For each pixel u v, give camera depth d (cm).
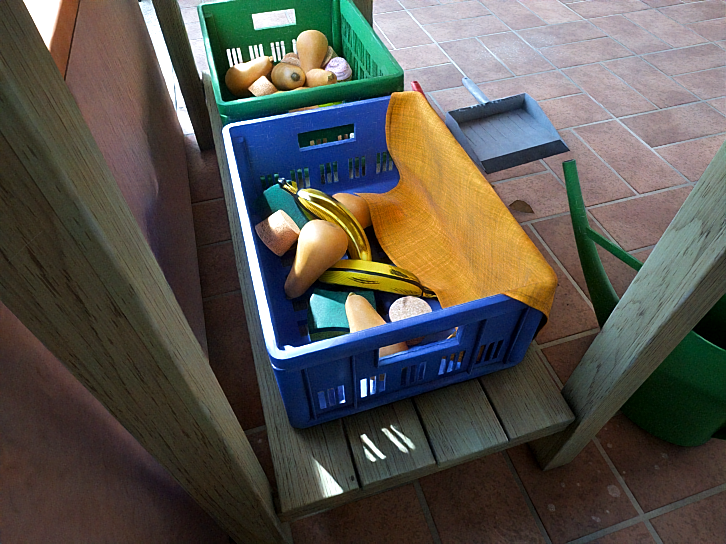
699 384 63.8
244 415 77.9
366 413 58.0
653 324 43.0
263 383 60.8
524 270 53.3
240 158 70.1
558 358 83.8
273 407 58.7
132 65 79.6
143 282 22.0
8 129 14.3
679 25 168.1
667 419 70.5
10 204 16.0
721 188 33.8
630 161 119.2
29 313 19.7
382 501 69.2
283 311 66.5
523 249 52.3
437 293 66.2
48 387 28.3
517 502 68.9
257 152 72.2
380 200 75.4
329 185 80.9
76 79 47.8
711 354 62.3
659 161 119.0
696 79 144.3
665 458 72.6
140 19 101.3
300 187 85.4
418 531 66.6
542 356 84.4
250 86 96.7
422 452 54.9
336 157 77.1
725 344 72.1
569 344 85.6
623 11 176.3
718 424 67.3
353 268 64.7
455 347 53.4
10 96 13.7
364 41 91.3
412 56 156.1
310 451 55.2
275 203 68.4
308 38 99.3
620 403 56.2
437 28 169.3
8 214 16.2
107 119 55.8
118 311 21.1
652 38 162.0
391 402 57.5
